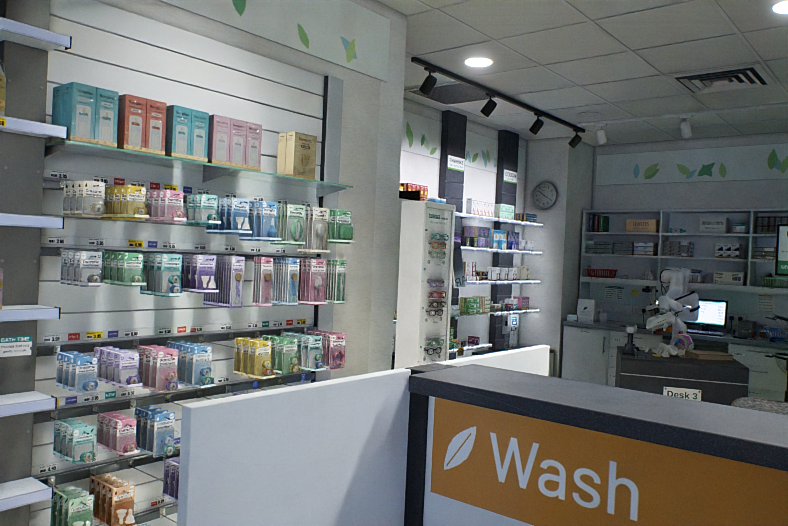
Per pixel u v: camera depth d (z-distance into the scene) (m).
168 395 2.578
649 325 4.248
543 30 3.885
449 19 3.753
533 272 7.275
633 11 3.515
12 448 2.094
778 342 5.871
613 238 7.377
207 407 0.596
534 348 1.083
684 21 3.624
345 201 3.400
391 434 0.802
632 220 7.027
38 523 2.256
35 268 2.126
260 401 0.643
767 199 6.431
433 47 4.269
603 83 4.926
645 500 0.646
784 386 5.752
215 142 2.498
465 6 3.549
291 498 0.679
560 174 7.097
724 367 3.717
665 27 3.728
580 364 6.942
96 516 2.273
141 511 2.551
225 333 2.783
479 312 6.304
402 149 5.657
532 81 4.968
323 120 3.207
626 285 7.271
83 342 2.350
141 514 2.551
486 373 0.819
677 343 4.193
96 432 2.400
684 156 6.925
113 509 2.191
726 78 4.628
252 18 2.893
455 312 5.989
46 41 1.981
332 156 3.225
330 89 3.196
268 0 2.957
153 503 2.584
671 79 4.720
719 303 6.477
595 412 0.637
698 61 4.311
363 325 3.546
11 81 2.049
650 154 7.149
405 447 0.824
